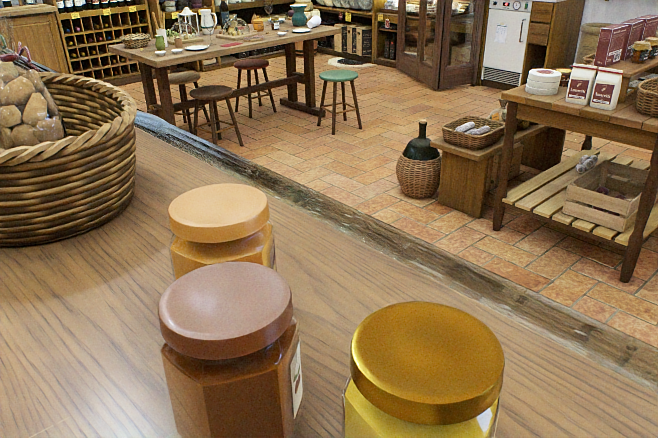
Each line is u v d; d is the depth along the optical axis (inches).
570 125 100.13
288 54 196.07
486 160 118.55
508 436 10.95
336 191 140.35
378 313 9.36
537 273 105.84
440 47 211.44
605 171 116.79
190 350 9.07
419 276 15.97
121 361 13.12
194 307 9.68
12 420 11.62
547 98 102.18
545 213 109.77
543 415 11.40
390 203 133.61
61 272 16.61
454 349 8.57
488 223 123.66
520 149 142.04
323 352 13.23
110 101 22.23
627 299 97.92
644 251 111.80
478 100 208.22
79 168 17.15
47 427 11.43
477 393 7.74
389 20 250.59
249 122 191.42
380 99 212.75
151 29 240.64
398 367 8.26
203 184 22.06
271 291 10.05
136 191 21.62
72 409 11.84
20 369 12.97
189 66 264.18
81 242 18.18
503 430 11.09
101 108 23.14
